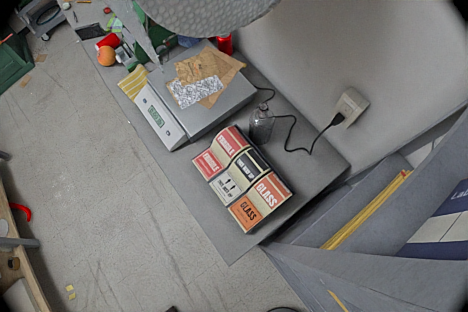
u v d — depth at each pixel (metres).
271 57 0.901
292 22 0.683
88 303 1.570
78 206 1.797
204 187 0.889
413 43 0.425
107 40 1.066
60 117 2.064
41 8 2.362
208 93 0.921
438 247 0.205
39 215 1.784
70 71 2.231
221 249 0.818
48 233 1.736
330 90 0.738
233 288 1.582
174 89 0.934
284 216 0.845
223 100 0.913
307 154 0.914
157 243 1.692
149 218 1.751
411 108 0.523
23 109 2.122
